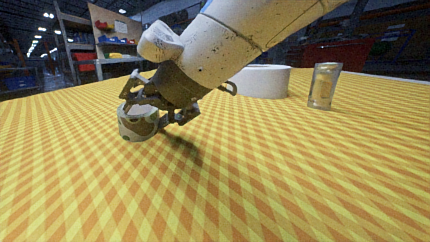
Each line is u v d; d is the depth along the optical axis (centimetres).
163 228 10.5
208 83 9.7
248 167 15.0
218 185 13.1
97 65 94.3
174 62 10.7
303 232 11.0
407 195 14.6
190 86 10.2
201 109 29.9
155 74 13.8
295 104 31.3
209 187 12.9
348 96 36.3
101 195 12.9
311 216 11.8
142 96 17.6
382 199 13.9
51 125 27.5
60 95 52.0
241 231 10.5
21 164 18.3
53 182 15.0
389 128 23.9
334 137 20.8
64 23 179.9
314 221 11.6
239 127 22.3
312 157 17.0
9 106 43.5
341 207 12.8
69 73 164.1
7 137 25.3
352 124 24.2
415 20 428.4
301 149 18.0
